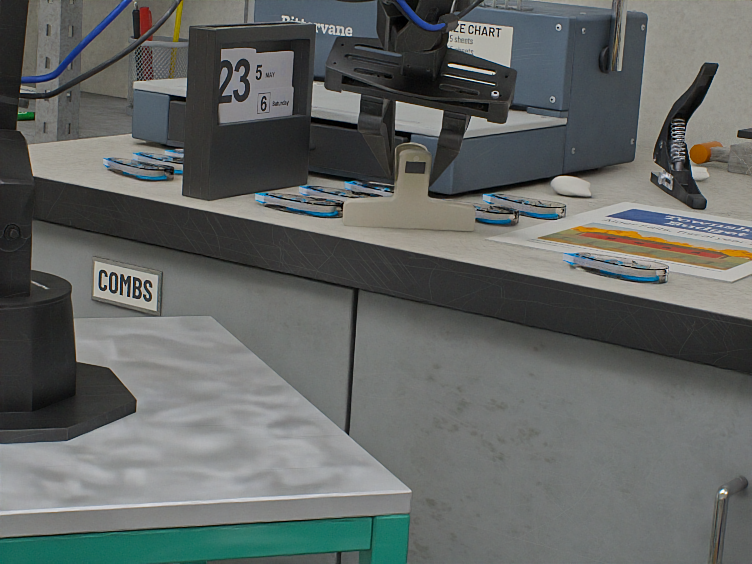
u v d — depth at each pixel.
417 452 1.567
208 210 1.652
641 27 2.017
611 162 2.017
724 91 2.177
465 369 1.529
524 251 1.561
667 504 1.439
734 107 2.172
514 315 1.482
